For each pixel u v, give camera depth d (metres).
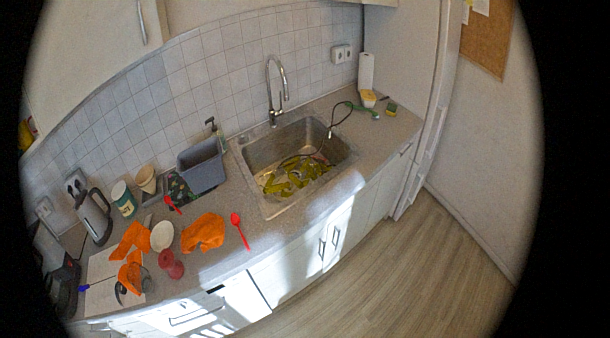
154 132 0.807
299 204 0.706
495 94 0.688
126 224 0.668
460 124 1.104
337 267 1.328
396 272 1.166
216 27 0.772
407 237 1.347
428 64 0.824
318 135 1.118
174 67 0.745
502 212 0.704
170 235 0.619
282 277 0.852
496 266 0.693
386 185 1.081
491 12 0.501
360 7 1.115
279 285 0.886
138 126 0.745
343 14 1.077
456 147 1.193
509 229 0.608
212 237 0.608
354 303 1.092
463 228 1.164
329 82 1.259
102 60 0.336
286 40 0.978
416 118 0.989
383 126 0.971
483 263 0.809
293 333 1.010
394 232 1.420
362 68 1.167
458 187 1.224
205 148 0.815
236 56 0.883
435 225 1.324
